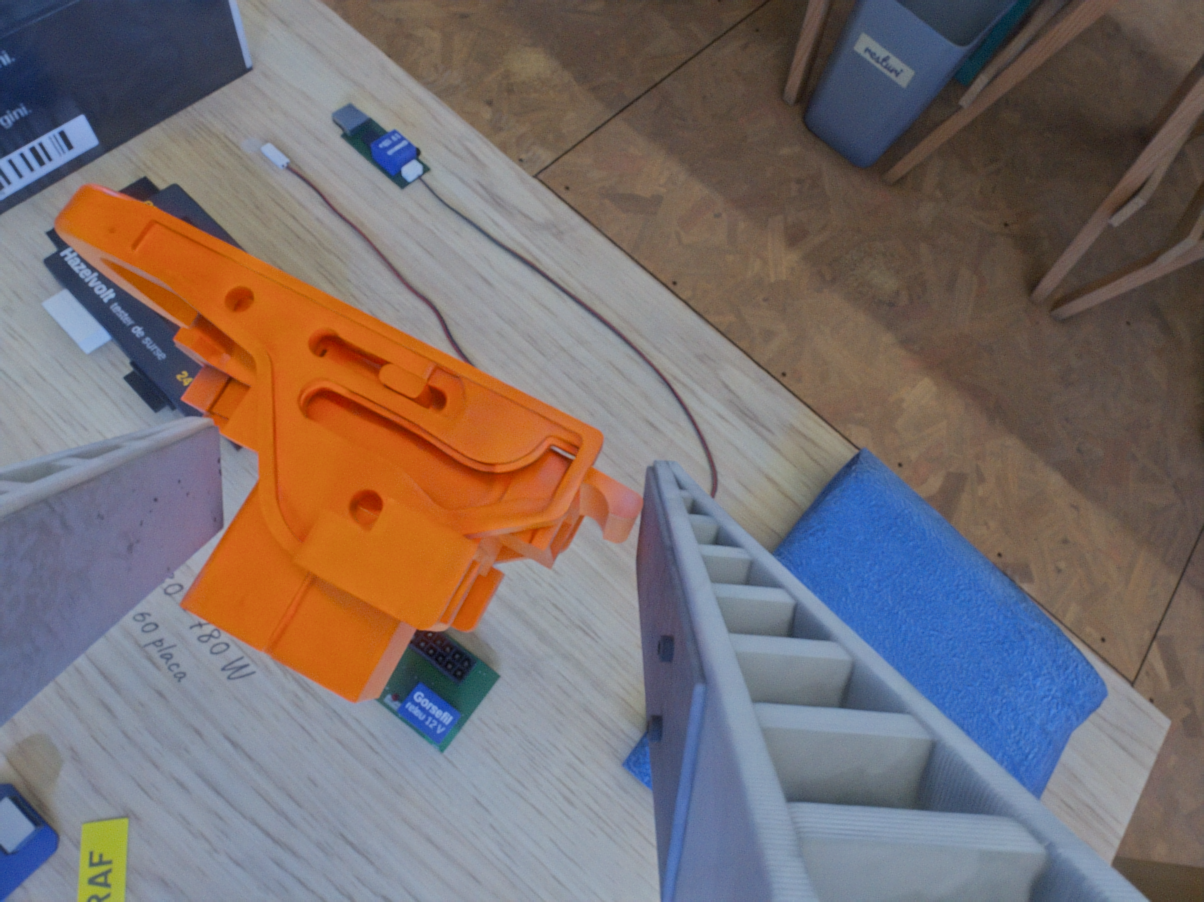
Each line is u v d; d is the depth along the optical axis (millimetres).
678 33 1480
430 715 267
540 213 372
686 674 64
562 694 292
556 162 1303
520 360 340
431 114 381
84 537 89
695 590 73
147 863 246
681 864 63
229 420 121
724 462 342
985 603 315
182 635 273
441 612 98
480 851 267
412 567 99
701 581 76
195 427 115
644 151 1351
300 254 338
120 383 301
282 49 378
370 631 118
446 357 115
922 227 1419
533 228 367
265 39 378
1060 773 319
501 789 275
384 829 263
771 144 1419
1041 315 1398
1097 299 1323
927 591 313
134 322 293
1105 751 327
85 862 242
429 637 279
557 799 278
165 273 117
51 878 239
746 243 1320
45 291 309
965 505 1214
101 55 304
